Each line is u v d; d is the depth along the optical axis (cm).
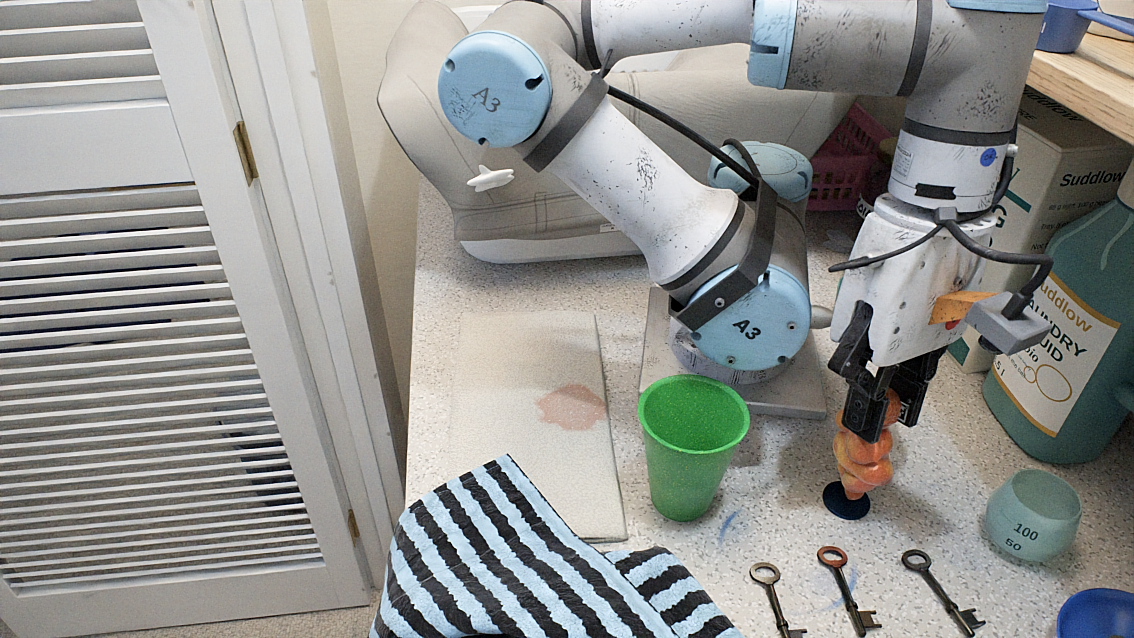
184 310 102.0
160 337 220.4
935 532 59.0
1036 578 55.5
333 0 98.8
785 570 56.2
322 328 111.1
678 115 74.8
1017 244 65.1
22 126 82.7
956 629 52.3
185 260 98.4
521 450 64.6
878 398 51.5
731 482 63.1
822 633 52.1
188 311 102.6
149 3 77.0
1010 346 43.0
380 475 131.8
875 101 111.0
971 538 58.5
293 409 114.9
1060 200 62.4
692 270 52.4
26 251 93.8
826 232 96.6
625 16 53.9
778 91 75.3
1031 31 39.6
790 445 66.6
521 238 81.5
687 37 53.8
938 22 40.1
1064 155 59.5
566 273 88.5
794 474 63.9
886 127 108.7
